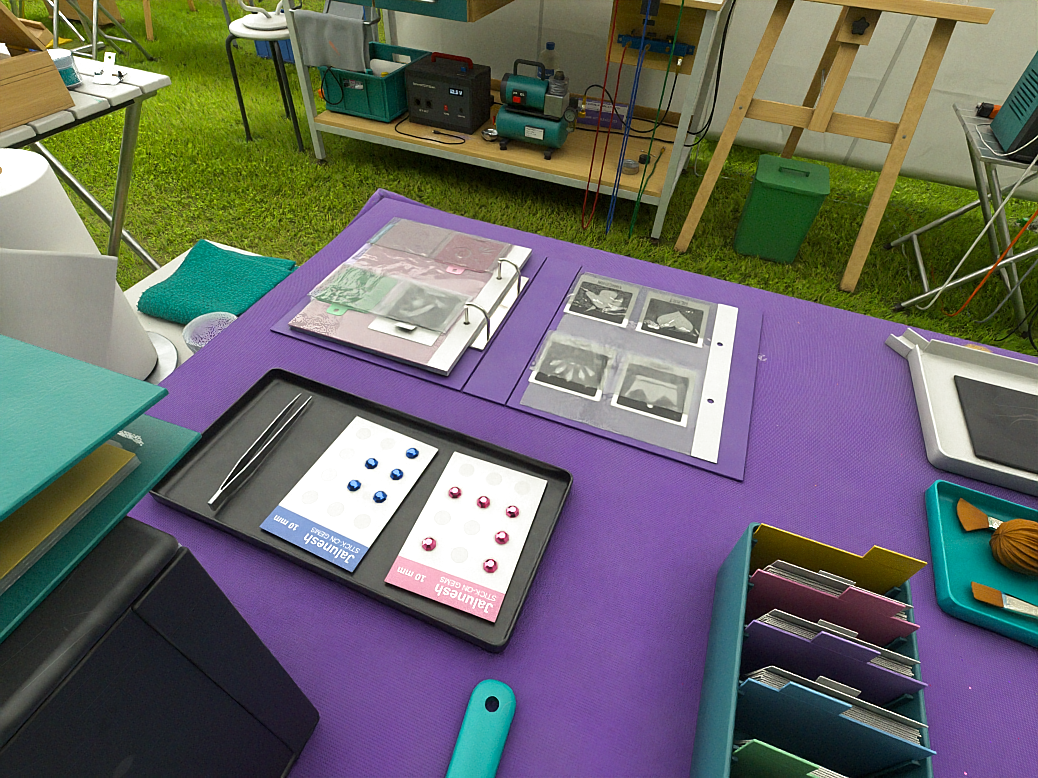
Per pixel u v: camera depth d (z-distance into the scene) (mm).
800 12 2120
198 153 2386
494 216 2148
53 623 137
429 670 319
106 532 153
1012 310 1881
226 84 2988
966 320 1819
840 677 281
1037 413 481
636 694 315
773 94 2329
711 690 296
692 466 429
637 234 2098
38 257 476
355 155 2400
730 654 282
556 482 411
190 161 2343
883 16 2042
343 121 2218
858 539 392
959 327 1787
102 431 145
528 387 476
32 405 150
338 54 1957
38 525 147
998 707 320
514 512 385
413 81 2127
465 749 285
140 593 151
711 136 2524
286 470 406
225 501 386
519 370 491
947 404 489
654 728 304
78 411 150
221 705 203
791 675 253
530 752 293
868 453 448
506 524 381
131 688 157
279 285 564
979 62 2032
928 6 1406
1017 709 320
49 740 136
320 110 2736
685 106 1713
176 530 371
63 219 490
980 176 1829
